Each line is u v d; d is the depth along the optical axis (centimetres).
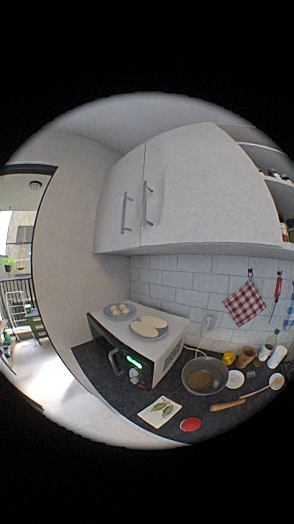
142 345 29.4
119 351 29.4
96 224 52.9
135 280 80.8
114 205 40.9
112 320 44.3
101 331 36.2
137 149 30.4
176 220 24.2
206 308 49.1
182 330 39.5
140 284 77.8
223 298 43.3
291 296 14.7
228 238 17.1
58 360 71.5
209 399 13.1
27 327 82.6
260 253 21.4
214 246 23.7
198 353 45.5
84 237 51.3
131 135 31.4
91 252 56.2
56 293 39.6
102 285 63.9
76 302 49.3
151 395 21.2
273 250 13.1
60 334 38.1
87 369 30.2
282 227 9.8
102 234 47.8
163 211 26.2
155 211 27.8
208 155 13.9
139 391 23.3
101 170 47.5
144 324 39.0
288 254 10.6
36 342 76.9
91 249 56.0
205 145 12.6
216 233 18.6
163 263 64.6
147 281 73.4
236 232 15.8
